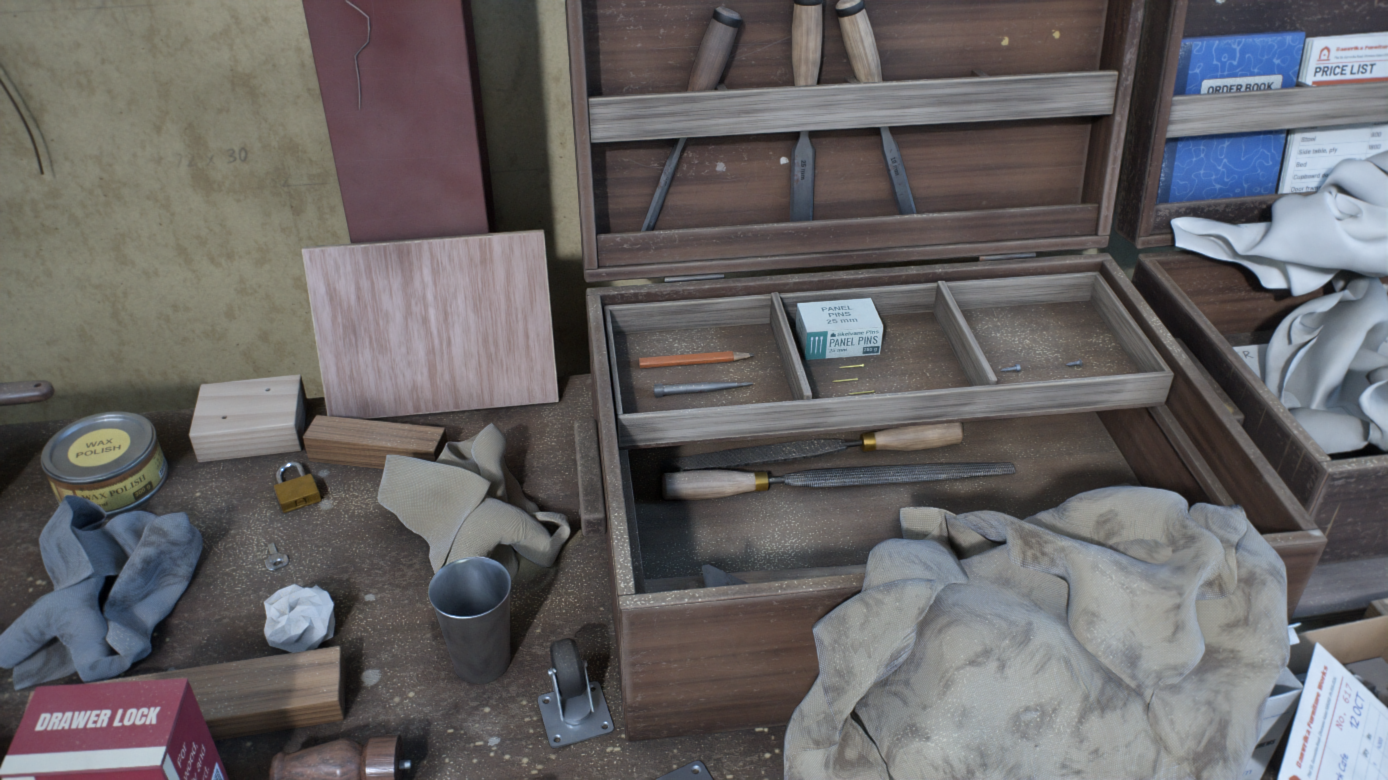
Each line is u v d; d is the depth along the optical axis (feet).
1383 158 4.314
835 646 2.886
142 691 2.870
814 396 3.906
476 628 3.300
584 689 3.315
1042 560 3.007
